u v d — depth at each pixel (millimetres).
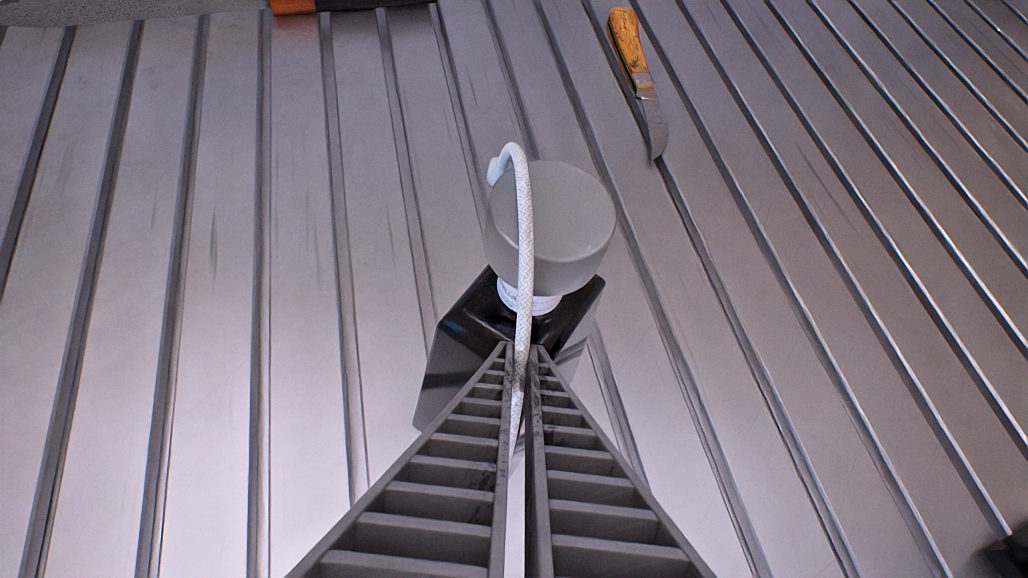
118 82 425
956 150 486
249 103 427
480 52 488
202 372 315
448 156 420
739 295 381
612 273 380
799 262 402
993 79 548
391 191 397
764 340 364
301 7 481
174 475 285
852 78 525
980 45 578
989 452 339
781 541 299
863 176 456
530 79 476
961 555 305
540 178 177
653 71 499
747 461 321
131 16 458
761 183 440
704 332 363
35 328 318
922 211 447
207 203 375
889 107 508
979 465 334
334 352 329
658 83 491
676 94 486
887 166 473
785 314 377
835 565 296
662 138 444
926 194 453
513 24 514
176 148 397
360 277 357
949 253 430
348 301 361
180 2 459
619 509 91
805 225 421
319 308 343
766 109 488
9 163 375
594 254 165
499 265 176
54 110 404
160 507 288
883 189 450
